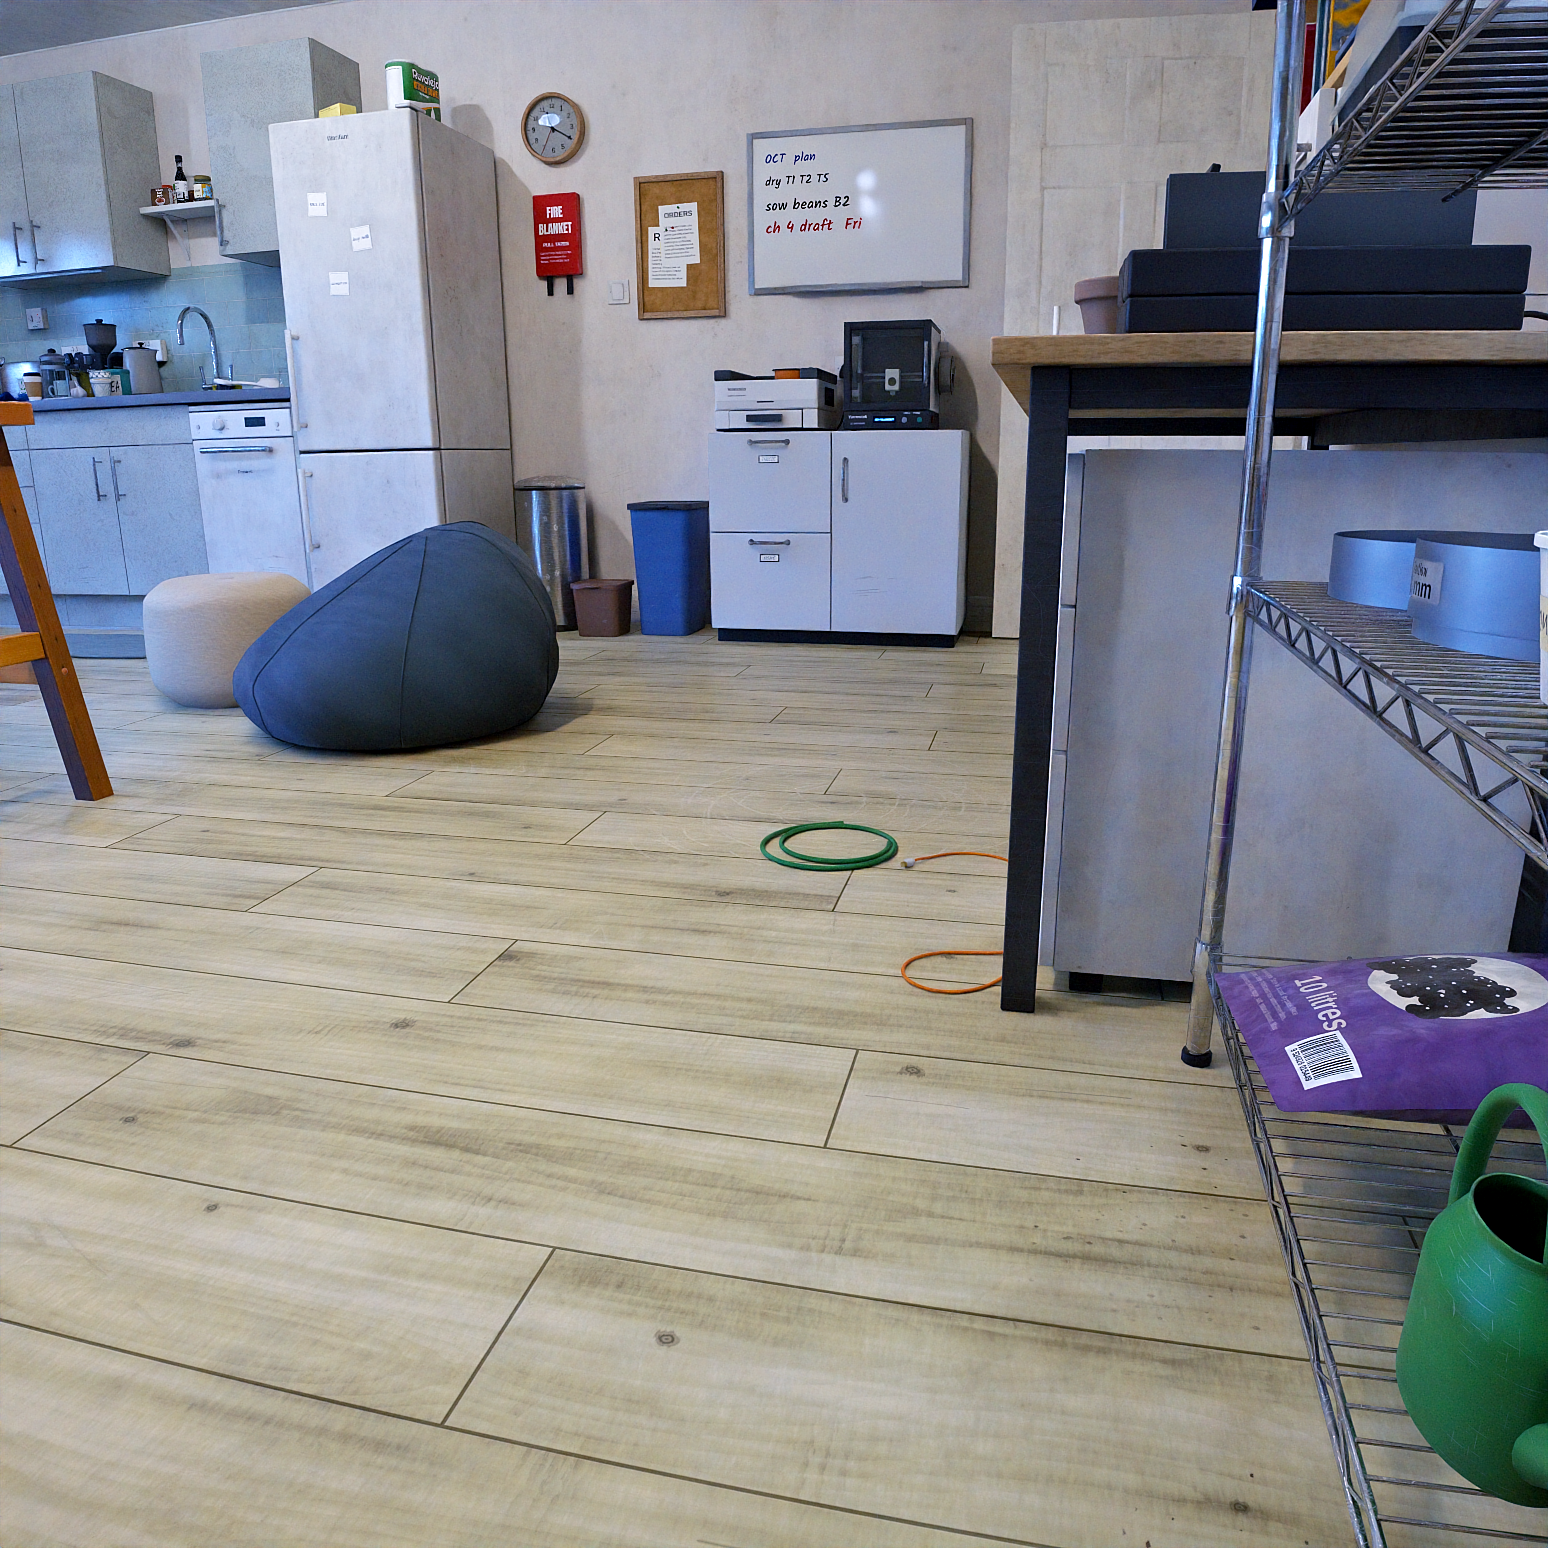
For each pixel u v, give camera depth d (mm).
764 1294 880
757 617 3950
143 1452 727
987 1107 1134
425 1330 842
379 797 2204
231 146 4096
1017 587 3982
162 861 1854
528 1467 723
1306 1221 952
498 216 4259
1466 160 842
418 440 3897
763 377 4086
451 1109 1137
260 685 2507
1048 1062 1218
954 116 3806
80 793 2195
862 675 3393
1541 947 1196
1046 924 1358
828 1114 1126
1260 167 3480
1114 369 1126
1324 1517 676
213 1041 1270
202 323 4653
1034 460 1162
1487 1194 600
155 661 2972
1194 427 2498
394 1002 1365
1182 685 1245
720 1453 734
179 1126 1104
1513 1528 661
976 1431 749
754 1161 1051
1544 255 1243
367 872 1800
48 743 2663
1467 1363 536
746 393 3796
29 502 4416
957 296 3961
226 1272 901
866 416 3755
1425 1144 1055
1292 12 932
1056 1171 1030
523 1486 708
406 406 3874
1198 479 1185
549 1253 927
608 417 4369
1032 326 3742
